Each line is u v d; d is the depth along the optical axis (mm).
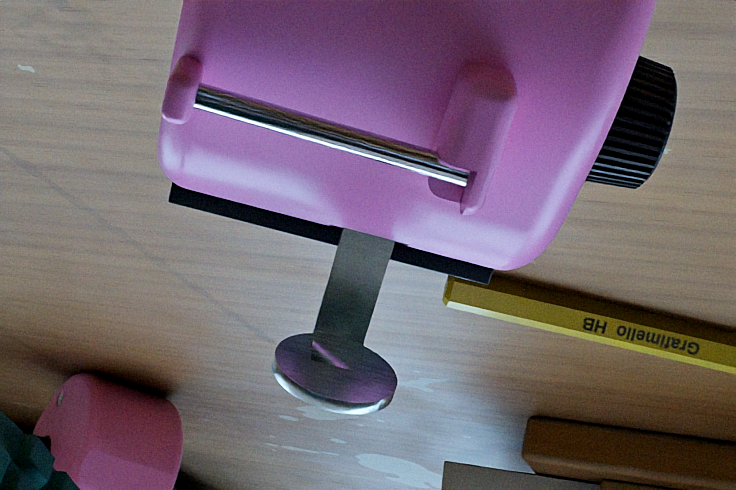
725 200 208
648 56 173
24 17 201
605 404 333
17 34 207
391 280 279
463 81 93
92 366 419
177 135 103
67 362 422
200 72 96
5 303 368
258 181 105
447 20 94
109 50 205
